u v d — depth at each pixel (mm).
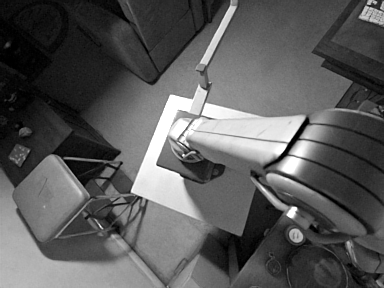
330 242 117
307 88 1442
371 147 87
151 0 1116
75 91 1847
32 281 734
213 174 677
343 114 99
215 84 1592
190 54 1721
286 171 102
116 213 1445
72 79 1897
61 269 865
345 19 718
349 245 246
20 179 1016
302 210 109
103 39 1364
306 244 566
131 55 1304
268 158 119
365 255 139
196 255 883
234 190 695
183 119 463
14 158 1050
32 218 841
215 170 673
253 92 1512
